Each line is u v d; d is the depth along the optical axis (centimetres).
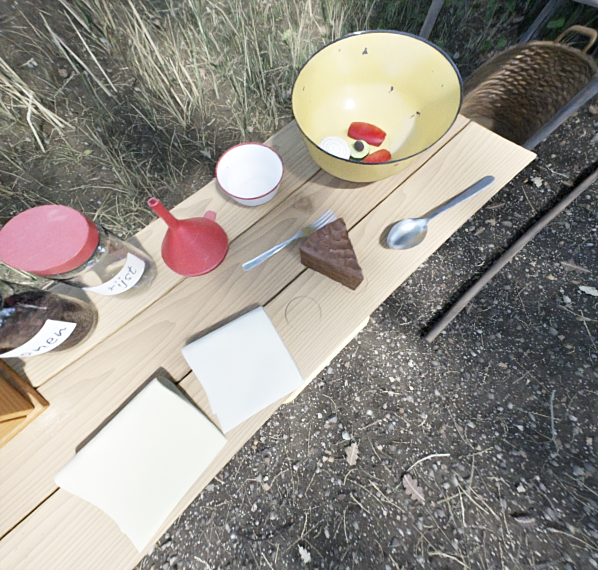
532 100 105.9
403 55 43.2
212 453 33.4
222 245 41.8
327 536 72.9
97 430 35.2
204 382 34.7
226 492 77.0
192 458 33.1
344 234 36.0
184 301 40.4
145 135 93.2
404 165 37.7
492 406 81.7
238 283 41.0
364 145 47.5
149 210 95.9
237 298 40.2
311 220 44.4
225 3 107.3
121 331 39.2
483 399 82.6
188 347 34.7
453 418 81.1
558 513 74.8
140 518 31.7
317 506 75.2
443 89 40.8
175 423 33.6
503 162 46.5
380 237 42.9
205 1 104.4
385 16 128.1
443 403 82.4
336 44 42.4
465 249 98.2
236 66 106.0
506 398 82.6
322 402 83.1
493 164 46.5
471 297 89.4
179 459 33.0
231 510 75.7
